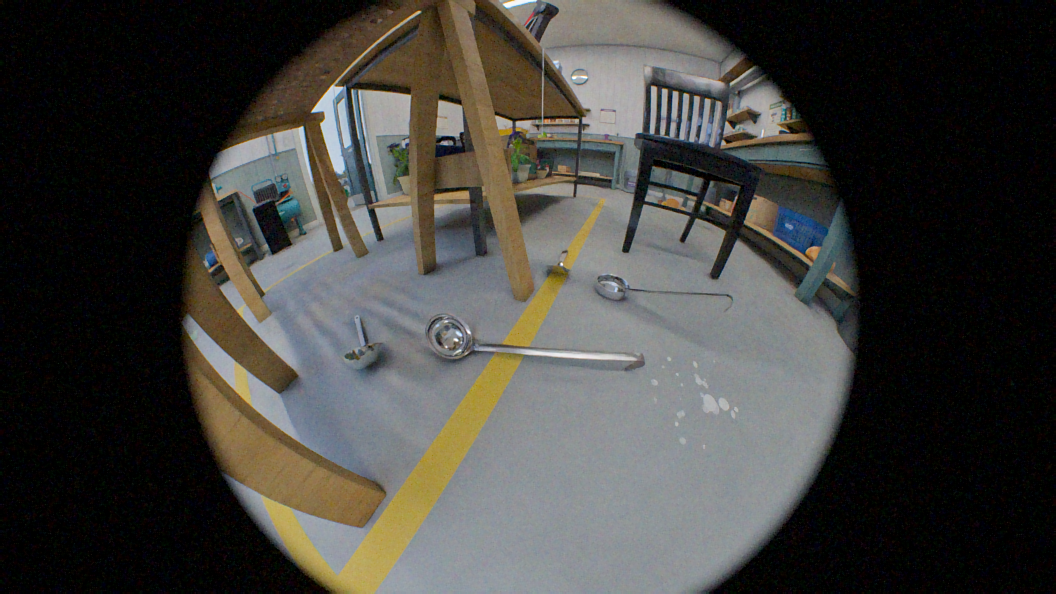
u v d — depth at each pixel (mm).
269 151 903
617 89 2273
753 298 504
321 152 489
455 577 107
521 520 163
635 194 581
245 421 63
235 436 52
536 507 175
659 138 428
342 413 245
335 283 582
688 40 963
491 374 325
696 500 147
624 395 287
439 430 248
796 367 258
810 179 450
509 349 333
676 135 602
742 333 373
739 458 169
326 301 495
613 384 304
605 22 1197
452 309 459
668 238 949
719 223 562
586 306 466
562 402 285
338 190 605
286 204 1235
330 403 255
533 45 416
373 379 304
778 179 861
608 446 228
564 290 518
